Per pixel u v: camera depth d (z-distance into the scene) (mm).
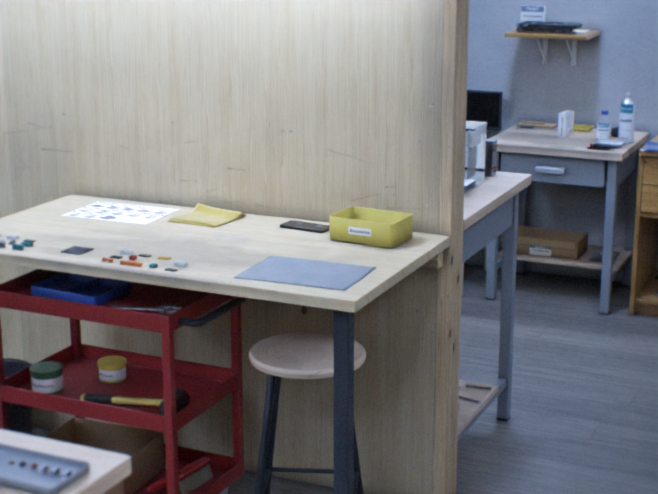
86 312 3469
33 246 3506
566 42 5863
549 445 4308
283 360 3379
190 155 3926
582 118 6067
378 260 3364
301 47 3681
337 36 3626
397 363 3796
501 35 6136
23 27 4074
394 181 3659
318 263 3327
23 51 4097
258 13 3713
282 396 3996
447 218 3613
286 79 3726
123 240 3568
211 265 3320
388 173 3661
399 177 3649
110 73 3977
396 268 3290
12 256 3425
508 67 6159
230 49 3780
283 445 4038
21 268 4315
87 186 4118
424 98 3560
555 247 5910
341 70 3646
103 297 3610
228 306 3519
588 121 6058
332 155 3722
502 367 4467
